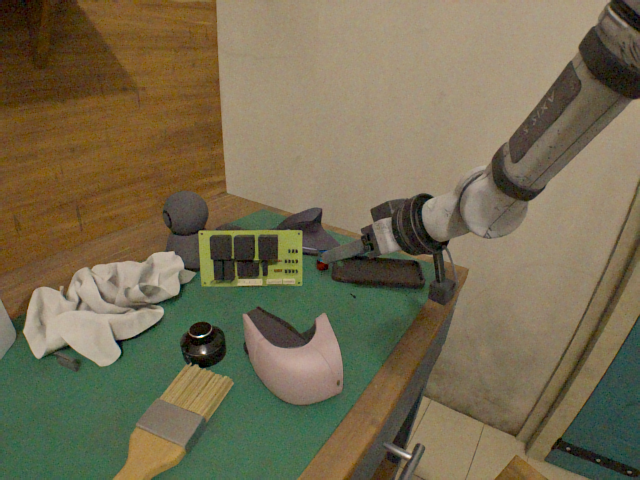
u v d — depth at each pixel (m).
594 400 0.847
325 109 1.104
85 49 0.505
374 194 1.113
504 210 0.287
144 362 0.356
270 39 0.869
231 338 0.401
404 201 0.400
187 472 0.251
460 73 0.837
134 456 0.244
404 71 0.917
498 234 0.311
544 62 0.719
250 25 0.800
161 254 0.496
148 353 0.368
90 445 0.259
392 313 0.456
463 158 0.912
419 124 0.948
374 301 0.479
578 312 0.862
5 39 0.403
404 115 0.964
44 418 0.274
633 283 0.706
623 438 0.830
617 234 0.747
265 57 0.875
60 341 0.342
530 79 0.750
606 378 0.810
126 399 0.309
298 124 1.072
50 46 0.458
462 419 1.193
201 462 0.261
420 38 0.860
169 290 0.461
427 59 0.871
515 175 0.257
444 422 1.183
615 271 0.762
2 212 0.468
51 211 0.536
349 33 0.964
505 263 0.942
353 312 0.455
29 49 0.435
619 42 0.156
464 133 0.887
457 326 1.104
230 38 0.765
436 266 0.379
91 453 0.253
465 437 1.123
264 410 0.313
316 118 1.136
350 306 0.467
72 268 0.522
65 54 0.482
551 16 0.674
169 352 0.373
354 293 0.495
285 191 1.115
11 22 0.402
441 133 0.922
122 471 0.231
